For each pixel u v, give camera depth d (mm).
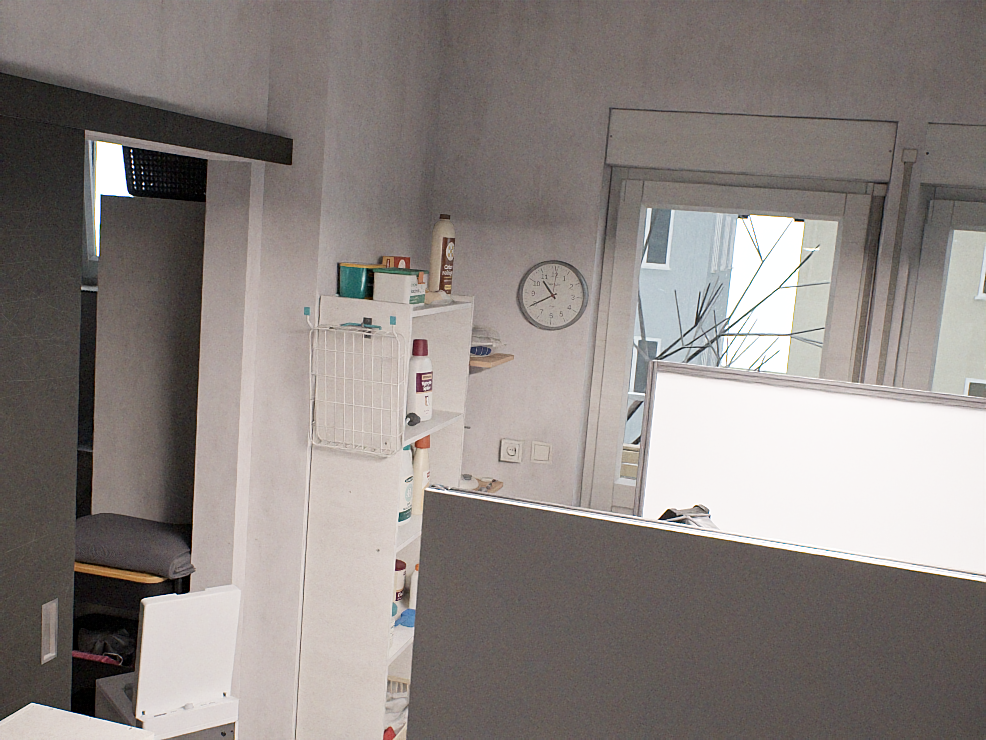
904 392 2124
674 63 3513
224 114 2735
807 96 3404
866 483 2186
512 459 3788
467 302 3444
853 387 2155
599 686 984
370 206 3267
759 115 3482
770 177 3608
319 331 3000
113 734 1947
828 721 921
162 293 3277
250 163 2898
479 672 1022
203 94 2631
